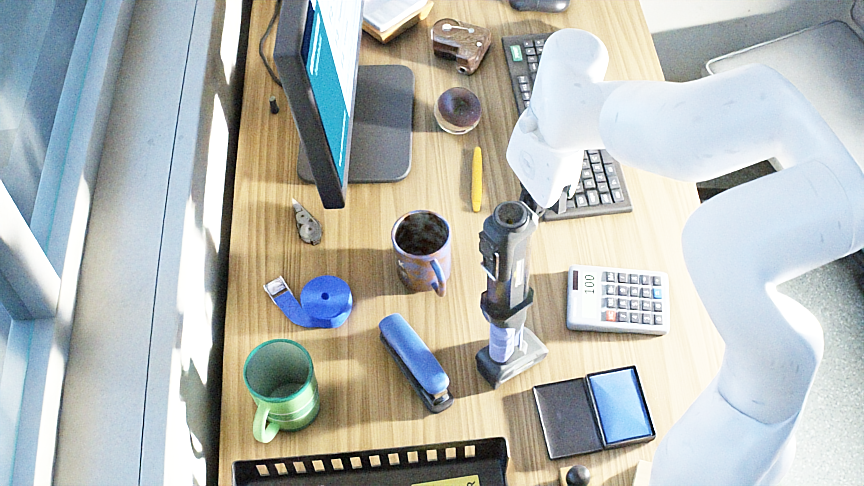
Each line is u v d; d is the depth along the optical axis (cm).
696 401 84.0
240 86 171.7
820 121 75.6
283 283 140.7
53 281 102.6
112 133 124.0
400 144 153.5
